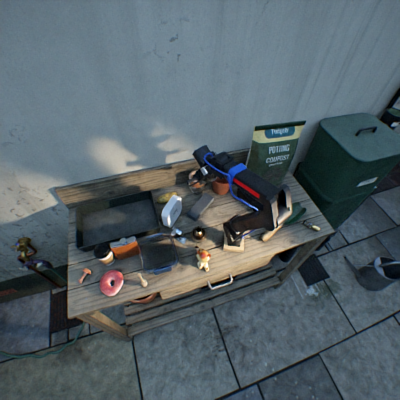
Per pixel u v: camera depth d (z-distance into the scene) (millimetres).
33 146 820
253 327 1575
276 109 1077
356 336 1557
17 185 918
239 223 833
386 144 1094
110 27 635
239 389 1360
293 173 1553
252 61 857
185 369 1408
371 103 1267
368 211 2250
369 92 1193
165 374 1386
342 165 1100
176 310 1624
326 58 949
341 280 1806
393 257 1955
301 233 1062
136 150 992
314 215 1130
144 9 630
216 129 1051
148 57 730
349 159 1054
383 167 1123
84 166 963
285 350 1494
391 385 1383
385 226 2148
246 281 1604
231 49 797
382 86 1190
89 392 1306
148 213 1088
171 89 838
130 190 1129
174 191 1182
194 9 669
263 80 935
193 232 1011
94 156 943
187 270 932
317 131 1212
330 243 2011
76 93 738
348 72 1044
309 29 829
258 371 1416
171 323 1569
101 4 589
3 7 527
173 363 1425
